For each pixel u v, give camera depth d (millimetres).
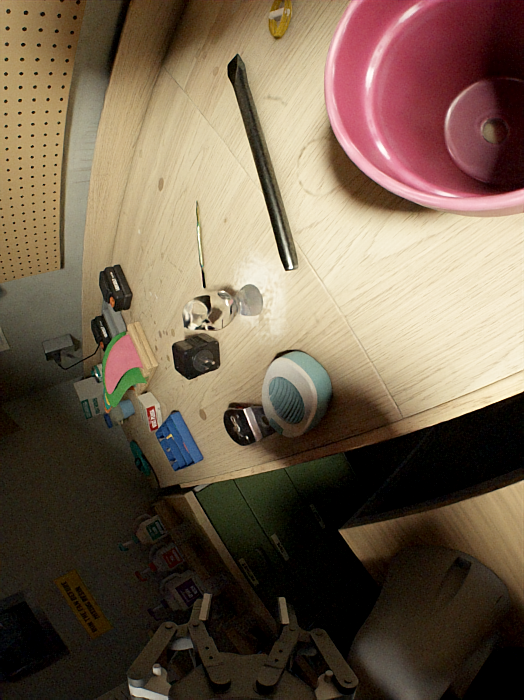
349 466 1505
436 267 242
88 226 706
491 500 346
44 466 1302
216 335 535
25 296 813
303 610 1067
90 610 1095
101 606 1134
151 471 1366
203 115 393
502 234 194
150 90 463
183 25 351
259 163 321
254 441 497
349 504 1362
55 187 547
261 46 277
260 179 327
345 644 1061
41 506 1213
